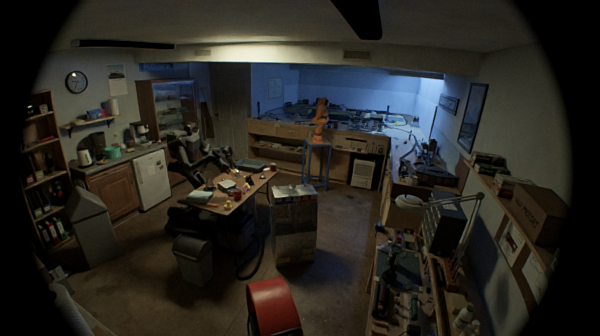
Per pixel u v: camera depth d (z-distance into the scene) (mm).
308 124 4601
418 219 2280
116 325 1790
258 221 3376
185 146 2414
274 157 5440
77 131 2773
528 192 862
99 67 2875
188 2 1054
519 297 968
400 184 2220
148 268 2441
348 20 1068
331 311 2120
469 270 1576
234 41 2697
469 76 2151
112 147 2979
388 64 2281
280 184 4502
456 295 1175
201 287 2285
